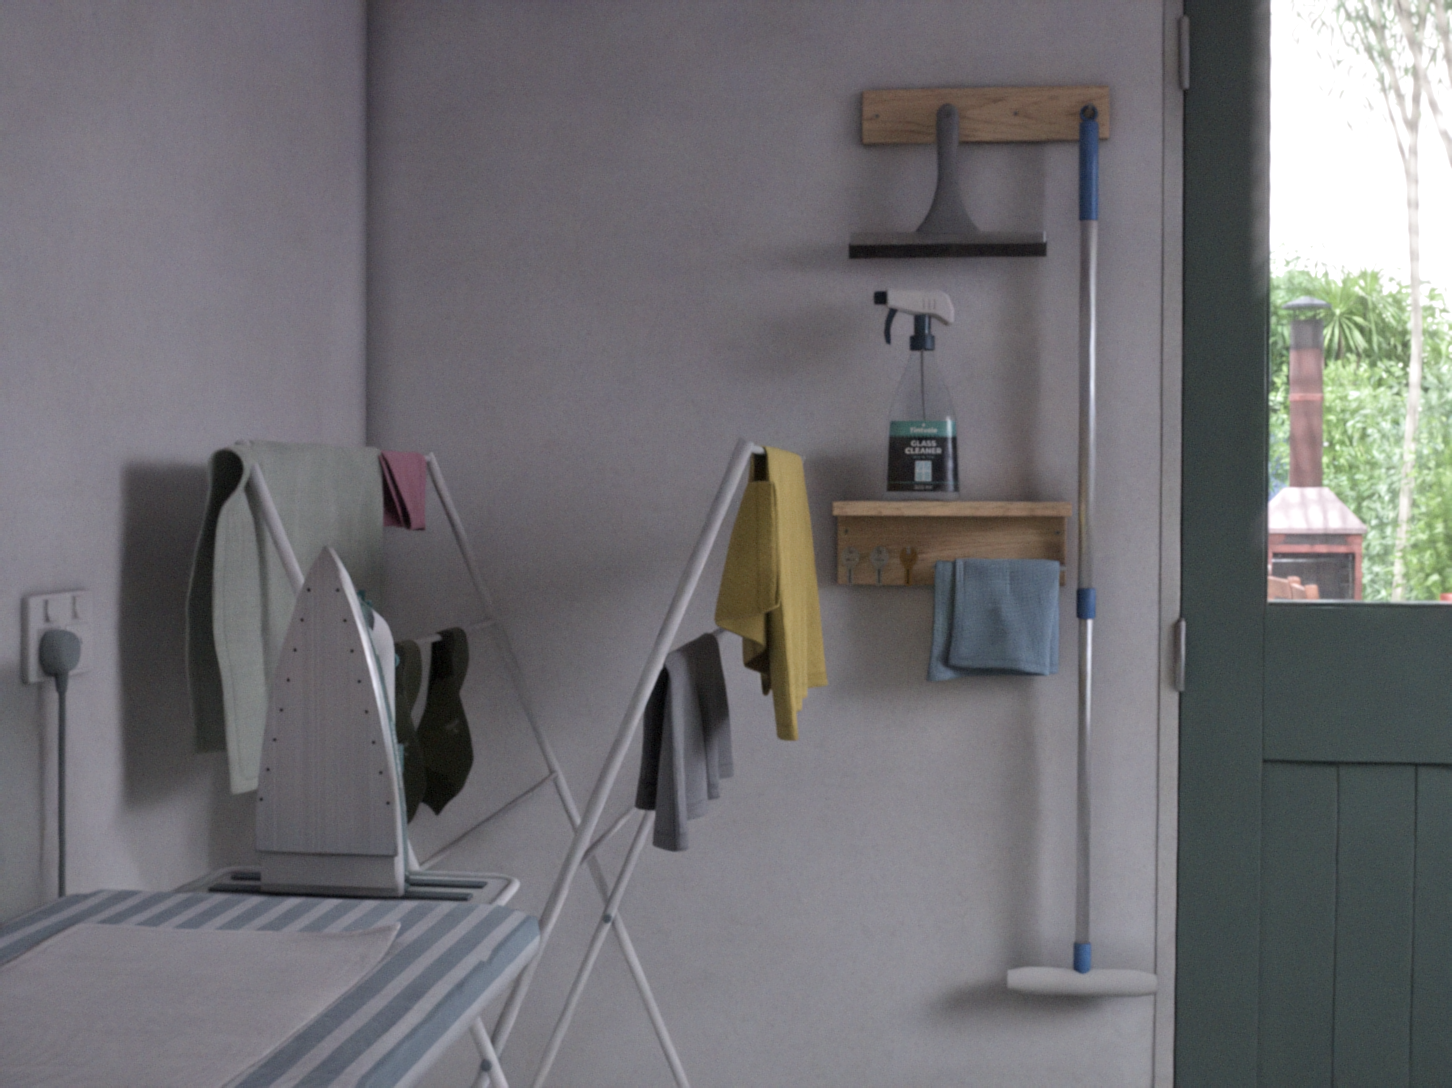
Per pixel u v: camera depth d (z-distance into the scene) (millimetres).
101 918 1280
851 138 2346
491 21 2405
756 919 2387
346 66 2348
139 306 1758
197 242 1891
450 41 2413
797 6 2351
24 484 1541
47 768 1583
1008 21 2316
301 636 1407
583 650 2409
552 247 2402
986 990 2349
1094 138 2256
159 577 1807
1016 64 2316
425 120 2420
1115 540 2314
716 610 1801
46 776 1581
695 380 2380
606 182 2390
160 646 1810
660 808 1745
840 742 2367
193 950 1183
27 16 1536
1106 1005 2329
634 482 2394
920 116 2318
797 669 2016
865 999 2370
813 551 2191
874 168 2343
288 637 1408
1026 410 2325
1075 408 2316
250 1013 1041
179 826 1856
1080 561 2274
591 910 2416
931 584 2331
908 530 2332
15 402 1525
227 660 1699
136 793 1757
